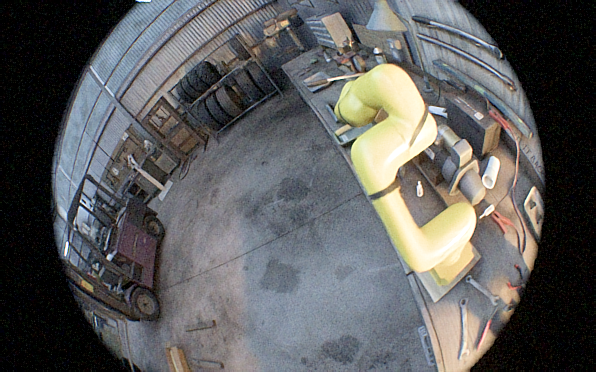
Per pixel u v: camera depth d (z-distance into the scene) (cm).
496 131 44.6
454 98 55.2
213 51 336.8
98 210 230.0
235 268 211.5
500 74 29.4
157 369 165.3
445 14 34.7
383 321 117.2
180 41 302.9
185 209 341.6
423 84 90.4
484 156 52.7
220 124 397.9
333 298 146.8
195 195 346.6
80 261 504.4
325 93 130.2
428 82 81.9
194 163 432.3
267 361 134.6
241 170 306.8
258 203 248.1
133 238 262.3
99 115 323.1
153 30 248.0
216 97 370.3
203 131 486.1
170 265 280.1
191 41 314.5
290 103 349.1
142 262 257.3
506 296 26.1
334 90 127.1
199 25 291.0
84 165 388.8
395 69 27.1
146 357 189.9
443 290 43.1
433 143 51.5
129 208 279.3
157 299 254.7
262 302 173.5
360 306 132.8
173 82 369.4
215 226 267.9
